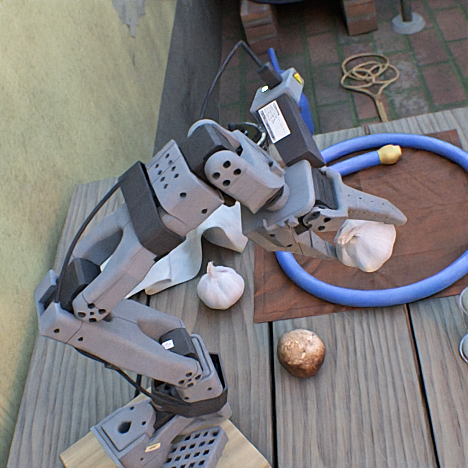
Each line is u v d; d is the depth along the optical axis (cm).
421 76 237.2
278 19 293.3
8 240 85.9
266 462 60.7
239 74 268.9
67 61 115.8
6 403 78.0
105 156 126.8
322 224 48.7
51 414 72.8
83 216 95.6
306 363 66.2
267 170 46.6
